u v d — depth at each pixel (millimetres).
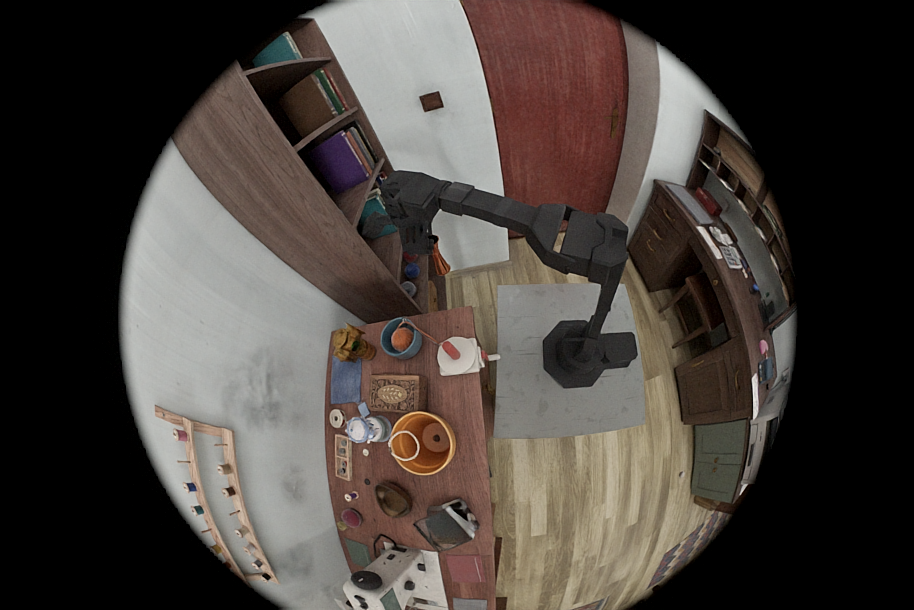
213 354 254
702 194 503
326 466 522
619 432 903
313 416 554
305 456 456
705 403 522
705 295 636
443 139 697
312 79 214
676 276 945
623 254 180
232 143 133
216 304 278
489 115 594
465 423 499
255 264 413
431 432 496
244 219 325
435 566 310
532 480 935
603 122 659
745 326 266
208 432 168
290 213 373
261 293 437
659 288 1120
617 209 1155
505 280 1502
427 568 308
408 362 604
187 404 138
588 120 680
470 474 439
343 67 285
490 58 433
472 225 1188
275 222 379
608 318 568
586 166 986
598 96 507
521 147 931
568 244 220
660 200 747
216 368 256
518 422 522
